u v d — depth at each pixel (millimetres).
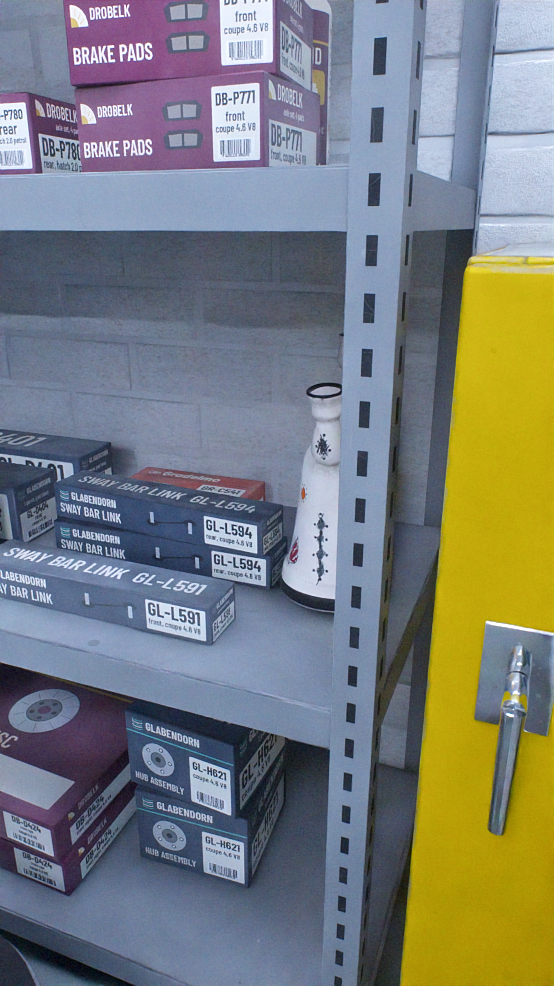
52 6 967
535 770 552
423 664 1085
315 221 487
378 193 464
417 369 947
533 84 793
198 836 950
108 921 910
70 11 539
